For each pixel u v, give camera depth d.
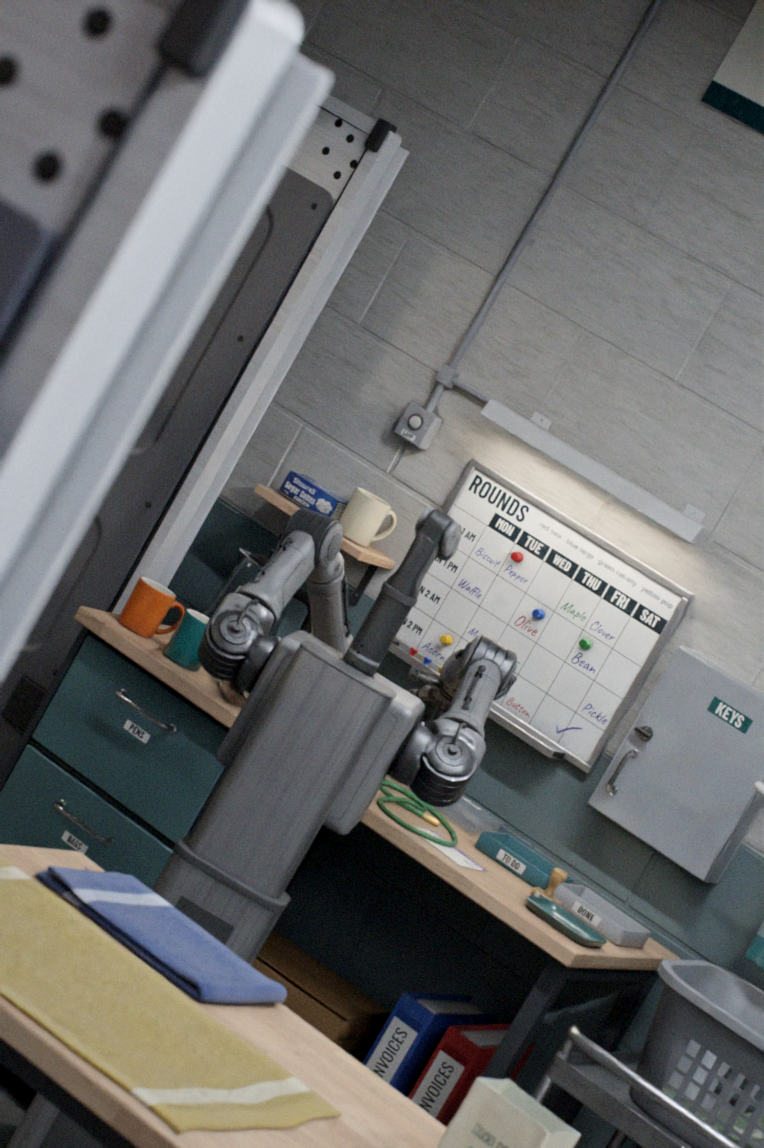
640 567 5.913
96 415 1.589
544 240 6.118
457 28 6.269
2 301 1.535
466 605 6.071
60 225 1.540
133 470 6.176
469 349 6.160
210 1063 3.705
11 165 1.555
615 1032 5.766
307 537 5.346
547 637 5.985
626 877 5.862
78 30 1.547
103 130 1.534
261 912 4.995
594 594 5.953
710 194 5.974
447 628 6.082
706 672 5.763
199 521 6.179
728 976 5.531
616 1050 5.825
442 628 6.087
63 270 1.537
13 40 1.561
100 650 5.868
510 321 6.128
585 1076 5.206
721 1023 5.205
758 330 5.892
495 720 5.940
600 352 6.032
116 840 5.796
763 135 5.941
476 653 5.361
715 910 5.776
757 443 5.862
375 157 6.044
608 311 6.036
